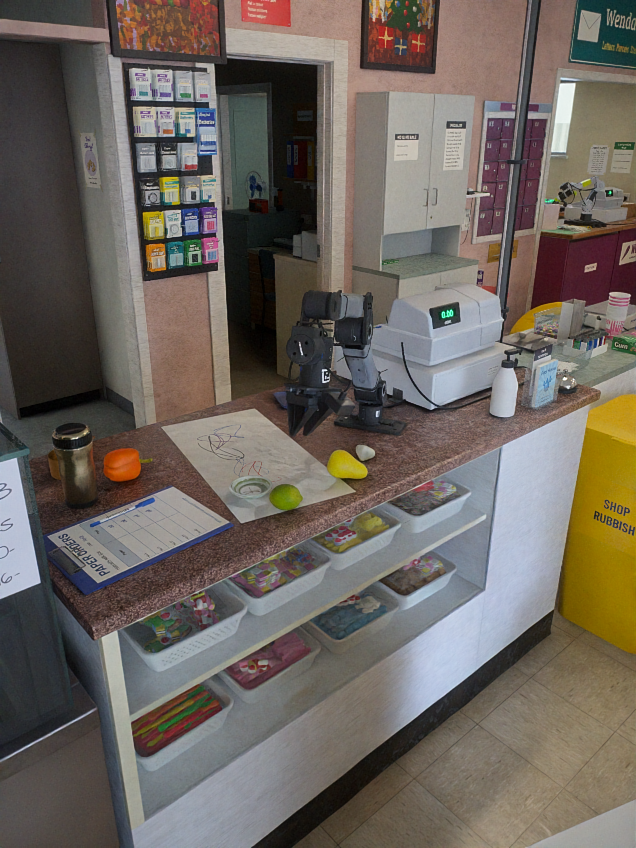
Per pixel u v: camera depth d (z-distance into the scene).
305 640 1.801
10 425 4.276
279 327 5.009
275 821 1.697
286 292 4.838
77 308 4.369
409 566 2.038
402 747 2.021
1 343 4.195
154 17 3.121
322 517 1.440
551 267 5.767
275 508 1.471
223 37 3.361
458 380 2.018
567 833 0.881
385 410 1.984
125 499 1.507
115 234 3.441
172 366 3.777
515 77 4.960
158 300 3.597
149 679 1.391
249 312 6.316
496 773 1.979
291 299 4.815
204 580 1.260
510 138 5.121
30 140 3.888
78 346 4.451
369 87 4.098
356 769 1.882
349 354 1.647
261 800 1.629
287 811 1.719
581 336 2.651
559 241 5.652
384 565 1.755
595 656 2.418
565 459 2.168
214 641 1.475
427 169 4.255
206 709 1.578
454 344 2.017
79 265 4.293
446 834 1.808
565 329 2.779
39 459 1.687
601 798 1.906
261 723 1.611
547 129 5.383
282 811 1.704
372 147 4.058
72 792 1.182
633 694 2.256
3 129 3.781
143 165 3.262
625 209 6.432
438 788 1.934
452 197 4.492
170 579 1.241
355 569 1.738
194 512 1.447
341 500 1.505
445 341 1.984
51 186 4.039
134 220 3.361
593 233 5.787
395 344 2.055
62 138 3.998
